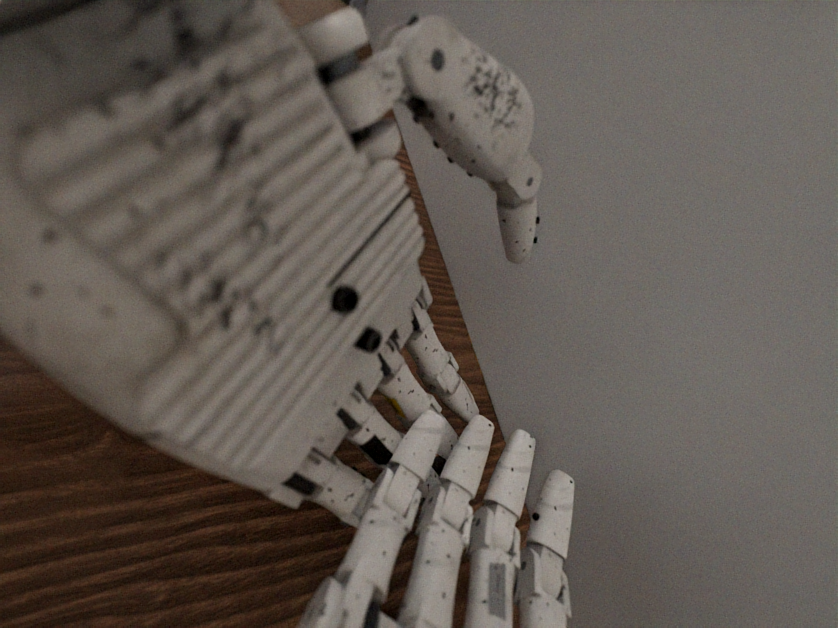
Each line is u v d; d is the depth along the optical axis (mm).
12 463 122
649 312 186
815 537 133
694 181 172
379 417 113
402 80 74
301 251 61
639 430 186
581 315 217
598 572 199
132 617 120
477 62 77
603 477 200
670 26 185
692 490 166
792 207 143
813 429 135
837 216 133
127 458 140
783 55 148
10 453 123
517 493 123
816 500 133
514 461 130
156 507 137
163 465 145
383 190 76
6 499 117
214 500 149
